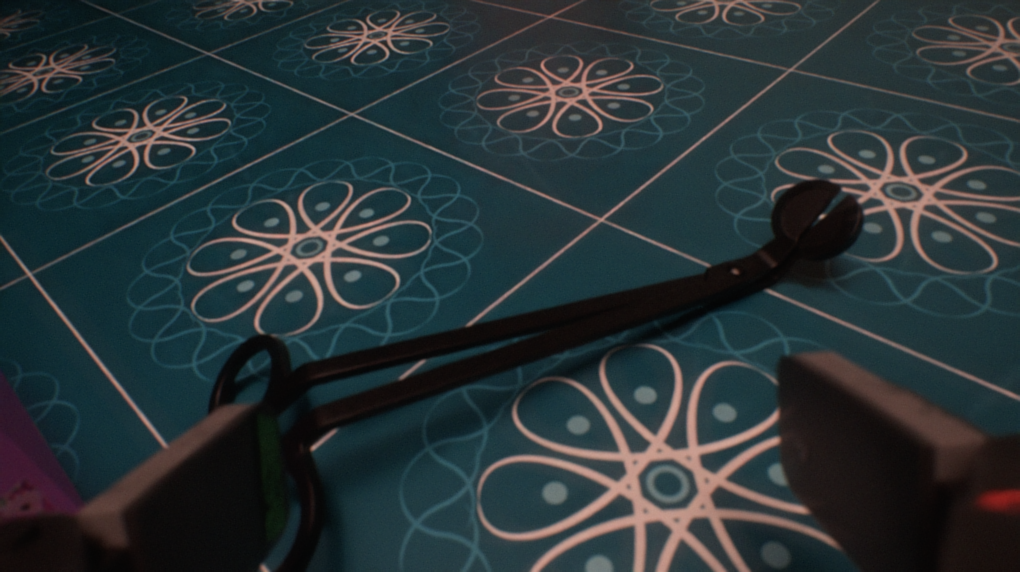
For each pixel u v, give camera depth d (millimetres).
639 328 176
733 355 166
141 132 300
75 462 159
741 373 161
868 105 256
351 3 417
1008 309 169
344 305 195
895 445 68
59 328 199
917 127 240
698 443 147
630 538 132
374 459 152
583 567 128
